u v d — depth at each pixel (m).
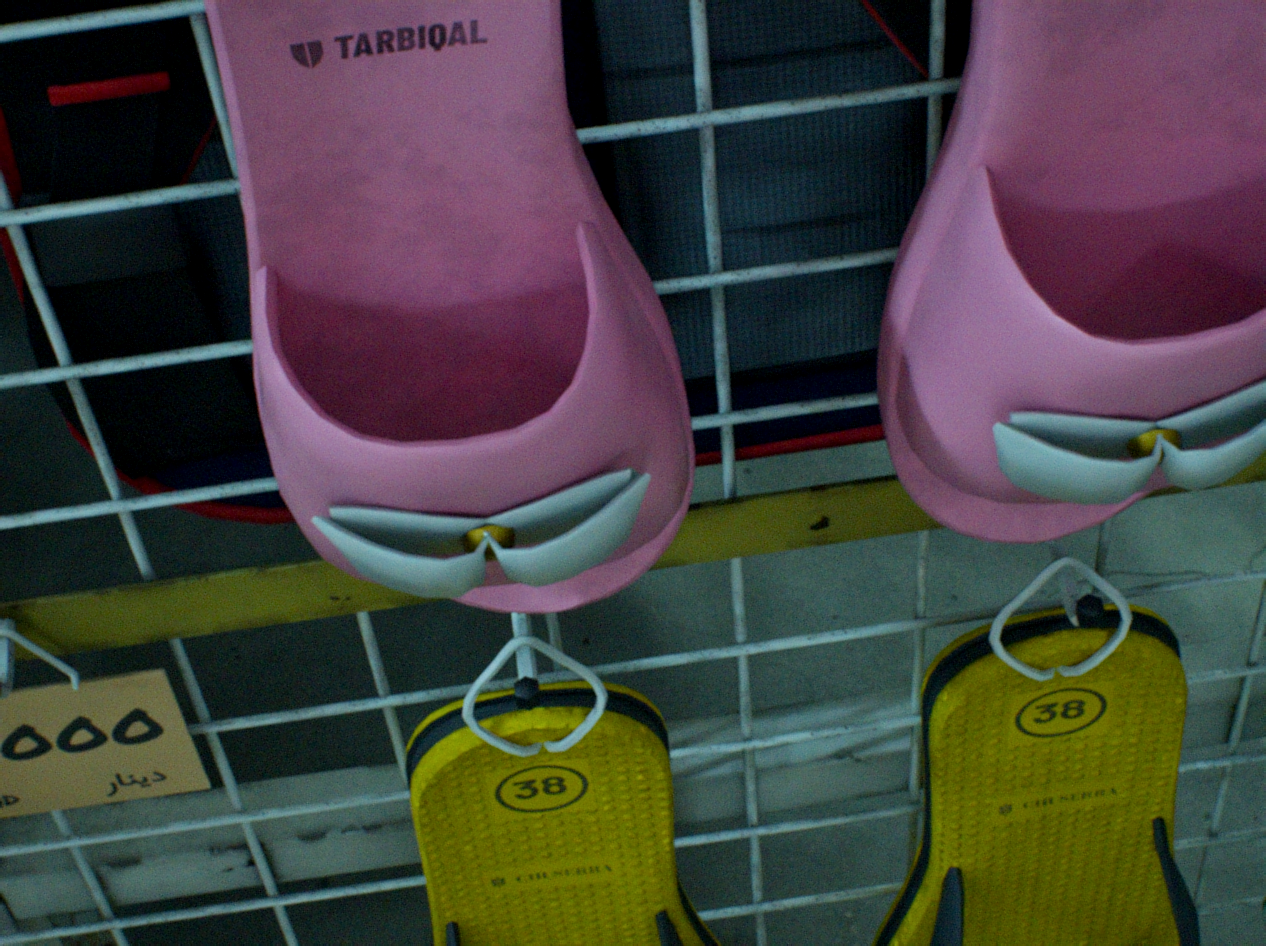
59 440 1.689
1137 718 0.675
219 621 0.644
